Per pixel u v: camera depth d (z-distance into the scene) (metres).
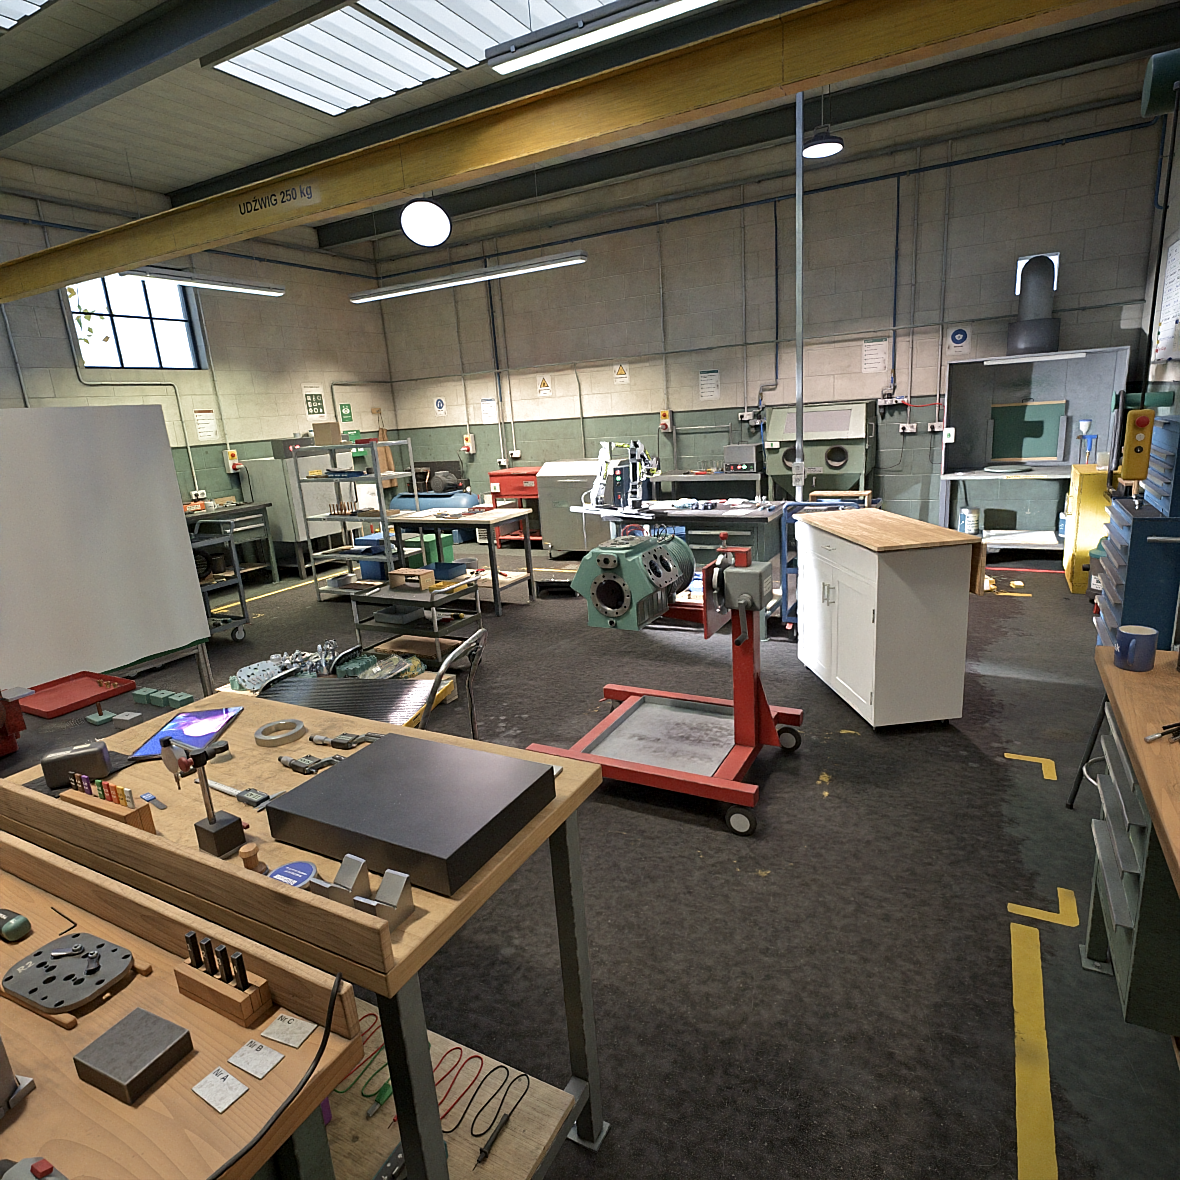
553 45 3.585
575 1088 1.541
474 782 1.258
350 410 9.199
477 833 1.108
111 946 1.043
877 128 6.455
